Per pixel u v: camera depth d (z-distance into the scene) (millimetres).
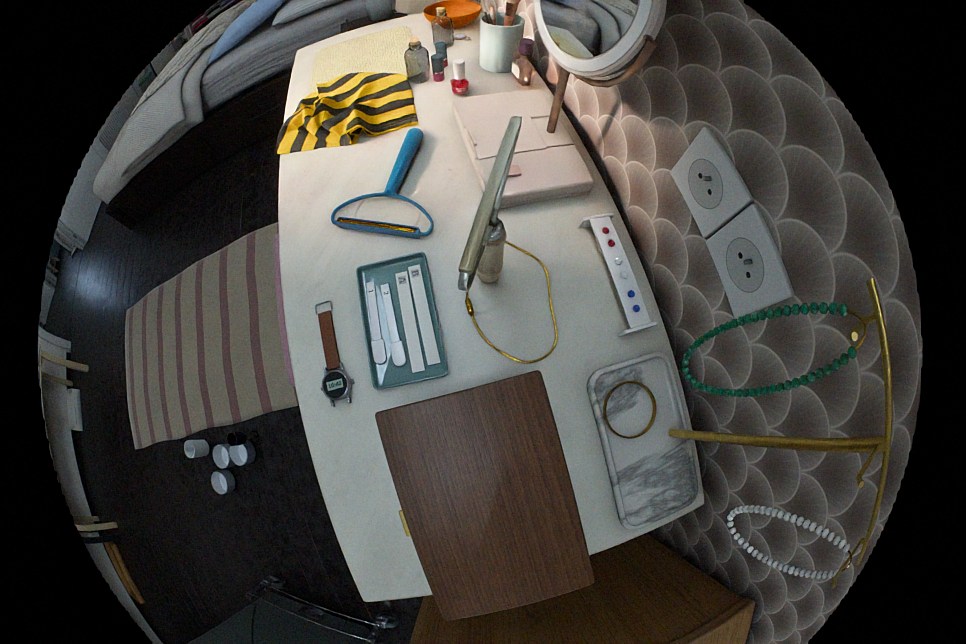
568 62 257
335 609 1005
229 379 1137
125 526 990
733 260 256
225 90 904
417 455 291
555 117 376
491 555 277
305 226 418
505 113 414
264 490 1078
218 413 1116
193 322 1173
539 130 409
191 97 753
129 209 1121
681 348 399
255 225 1244
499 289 404
